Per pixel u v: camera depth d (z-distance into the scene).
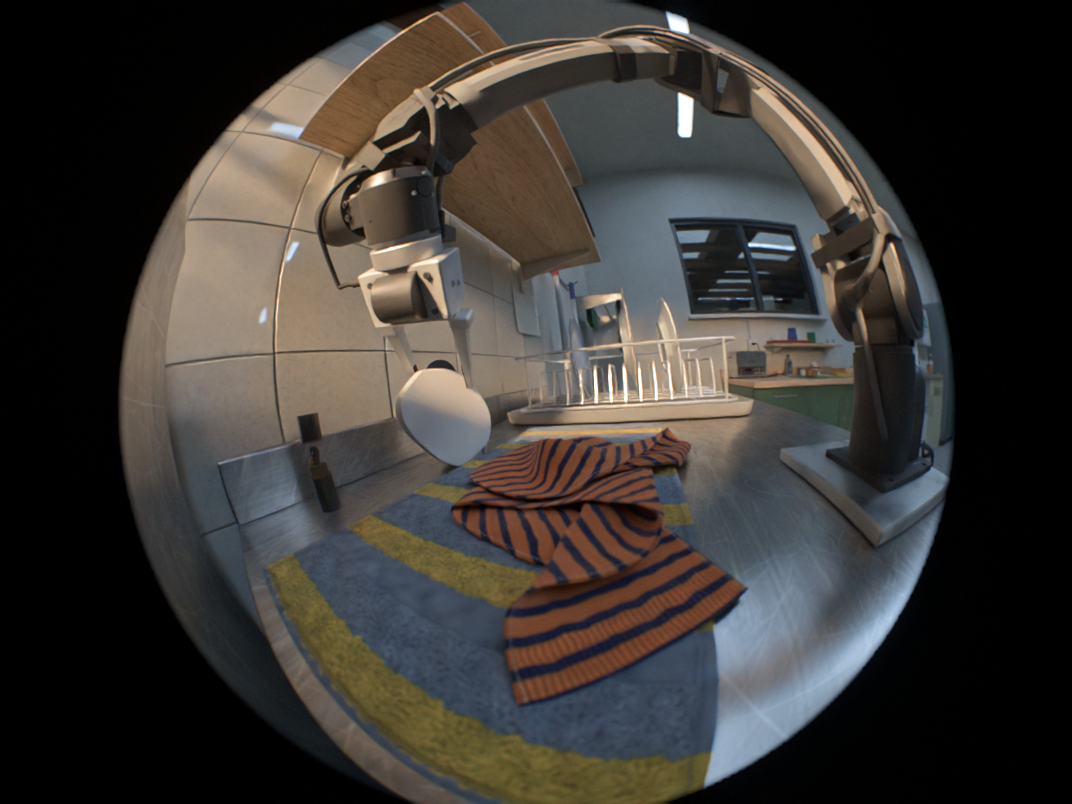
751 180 1.033
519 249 0.563
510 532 0.115
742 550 0.078
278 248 0.126
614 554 0.085
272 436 0.146
